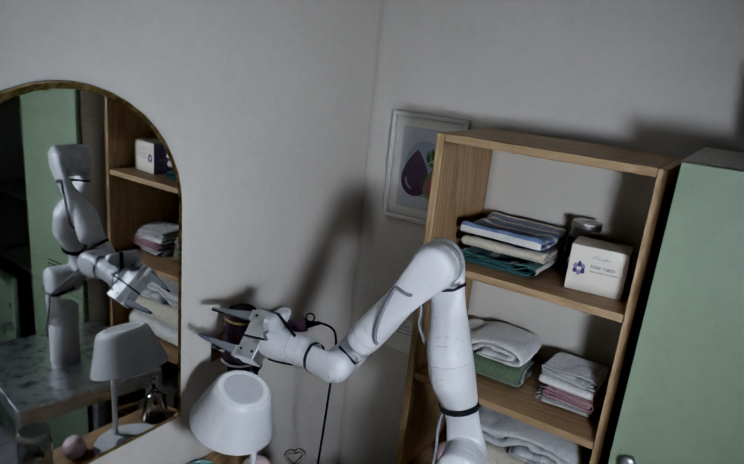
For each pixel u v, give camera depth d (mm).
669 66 1490
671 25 1472
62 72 1112
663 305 1179
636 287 1287
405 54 1877
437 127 1852
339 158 1893
